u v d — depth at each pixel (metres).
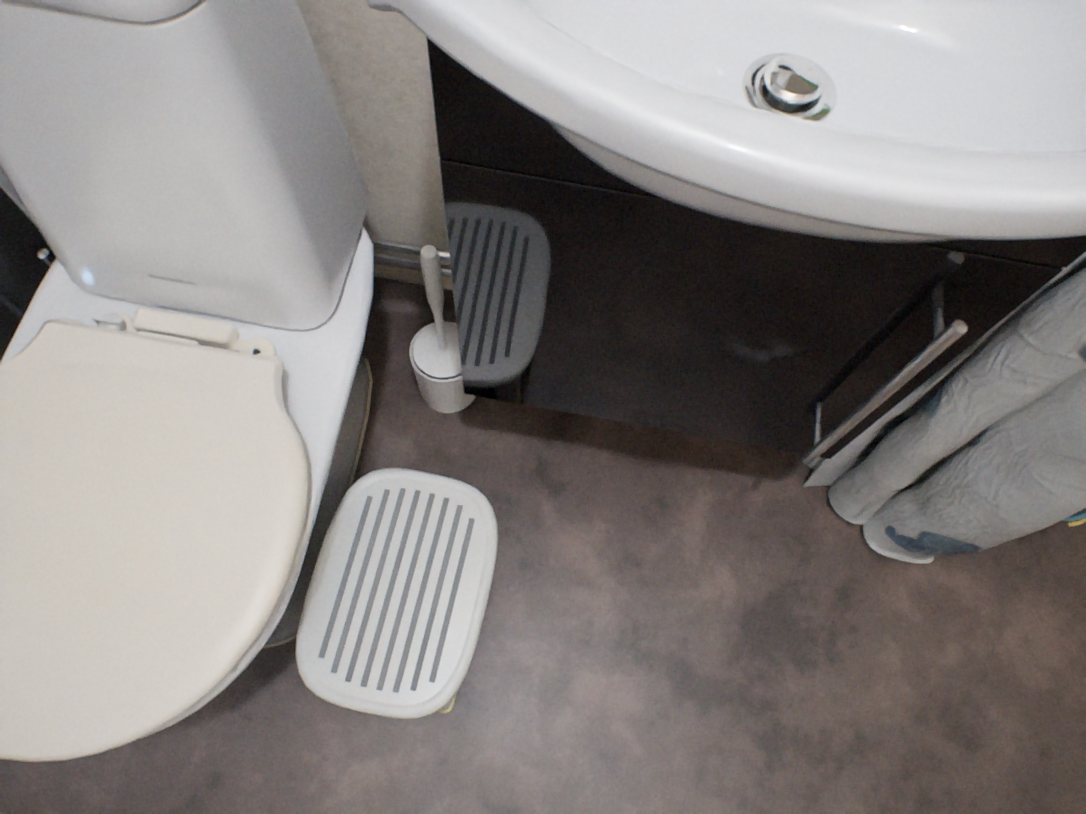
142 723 0.645
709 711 1.096
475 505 1.032
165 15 0.509
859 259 0.583
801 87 0.490
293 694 1.070
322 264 0.775
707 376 0.801
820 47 0.517
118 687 0.652
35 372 0.750
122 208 0.684
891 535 1.129
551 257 0.650
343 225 0.814
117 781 1.018
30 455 0.719
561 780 1.050
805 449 0.934
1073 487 0.821
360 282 0.861
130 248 0.735
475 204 0.600
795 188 0.332
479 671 1.096
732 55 0.513
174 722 0.690
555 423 1.243
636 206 0.570
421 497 1.032
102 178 0.653
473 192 0.587
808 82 0.491
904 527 1.098
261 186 0.652
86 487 0.711
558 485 1.205
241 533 0.705
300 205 0.706
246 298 0.779
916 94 0.506
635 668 1.111
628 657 1.116
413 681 0.943
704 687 1.108
